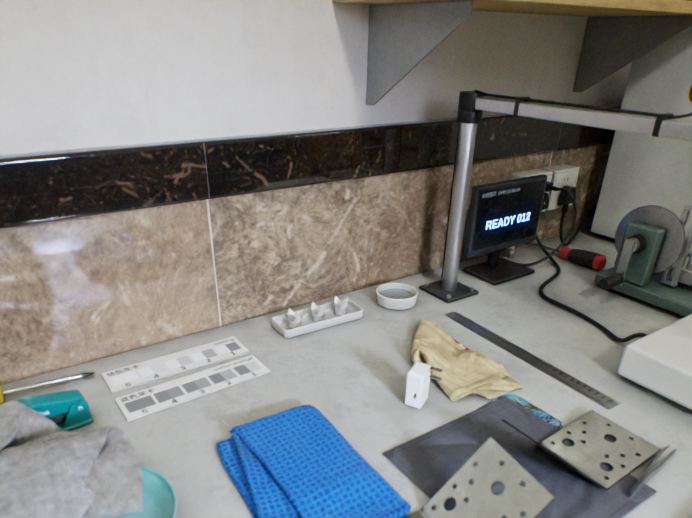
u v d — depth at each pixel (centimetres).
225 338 85.7
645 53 104.3
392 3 78.7
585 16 109.7
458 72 98.6
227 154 77.6
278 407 70.1
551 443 64.5
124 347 82.0
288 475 56.7
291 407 70.2
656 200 117.7
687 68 106.3
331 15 80.9
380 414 69.2
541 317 94.0
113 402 70.5
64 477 51.8
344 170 89.9
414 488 57.9
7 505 48.9
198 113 75.9
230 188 80.0
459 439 64.9
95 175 69.1
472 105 85.3
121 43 67.3
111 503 52.4
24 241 68.5
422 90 95.7
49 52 63.6
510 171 114.6
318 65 82.9
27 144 66.2
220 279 86.4
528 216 109.1
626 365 75.0
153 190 73.9
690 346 74.0
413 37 77.8
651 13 92.5
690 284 96.7
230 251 85.3
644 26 103.2
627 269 96.9
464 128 87.7
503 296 101.4
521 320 92.9
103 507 52.0
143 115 72.1
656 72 111.0
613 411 70.5
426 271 112.7
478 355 79.6
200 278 84.3
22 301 71.3
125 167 70.7
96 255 74.2
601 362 81.2
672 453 62.9
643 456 61.6
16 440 59.1
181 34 70.6
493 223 103.8
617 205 125.1
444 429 66.5
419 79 94.4
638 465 60.5
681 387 69.5
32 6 61.1
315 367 78.7
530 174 113.8
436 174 103.1
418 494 57.2
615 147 121.9
